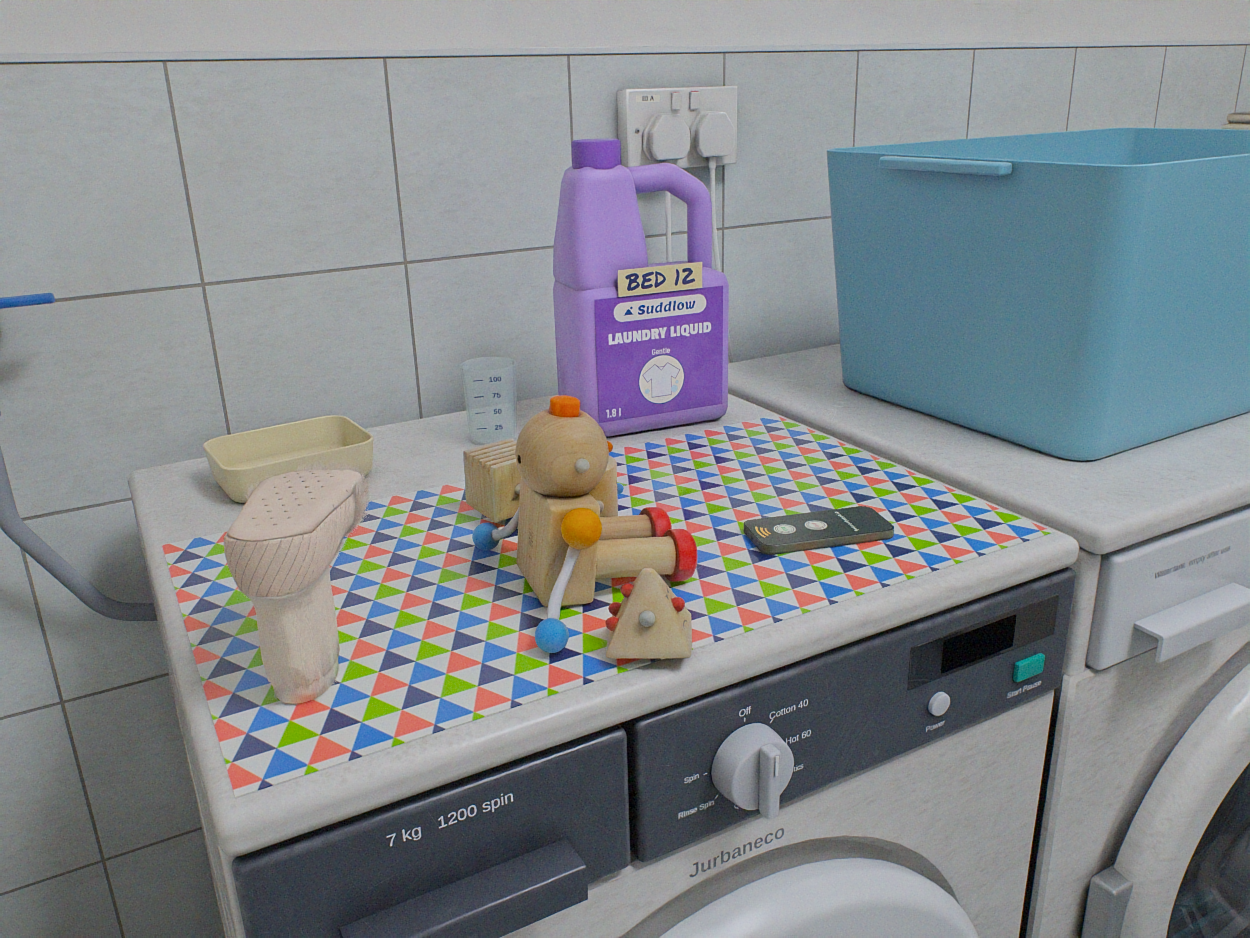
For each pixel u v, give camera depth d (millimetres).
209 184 944
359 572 711
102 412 957
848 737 670
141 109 899
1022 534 738
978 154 1146
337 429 947
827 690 646
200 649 618
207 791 500
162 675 1060
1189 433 934
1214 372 918
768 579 683
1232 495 813
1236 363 932
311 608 544
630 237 917
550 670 584
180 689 591
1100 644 790
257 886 488
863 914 670
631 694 567
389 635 627
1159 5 1486
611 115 1117
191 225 947
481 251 1091
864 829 716
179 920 1153
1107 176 768
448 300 1090
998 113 1392
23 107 857
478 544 726
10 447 928
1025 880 845
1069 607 749
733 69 1174
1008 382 902
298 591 526
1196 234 823
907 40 1285
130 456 981
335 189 999
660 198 1178
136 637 1035
